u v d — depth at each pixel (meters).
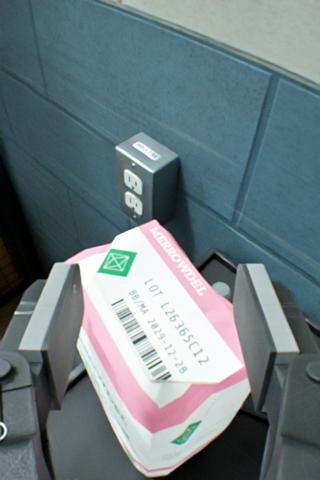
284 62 0.298
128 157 0.458
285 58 0.295
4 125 0.870
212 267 0.472
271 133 0.347
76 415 0.357
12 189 1.110
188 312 0.192
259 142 0.363
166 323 0.188
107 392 0.198
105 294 0.197
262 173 0.381
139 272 0.207
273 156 0.360
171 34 0.367
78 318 0.114
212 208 0.472
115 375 0.175
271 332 0.086
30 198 1.045
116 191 0.639
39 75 0.611
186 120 0.419
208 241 0.520
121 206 0.546
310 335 0.091
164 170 0.452
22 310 0.099
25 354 0.083
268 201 0.397
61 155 0.725
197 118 0.405
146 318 0.189
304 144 0.328
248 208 0.425
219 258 0.474
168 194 0.494
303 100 0.305
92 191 0.712
